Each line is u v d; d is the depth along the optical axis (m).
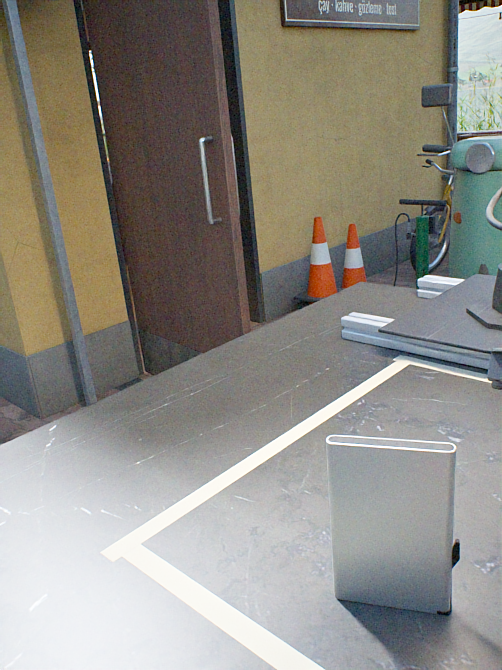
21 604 0.572
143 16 2.338
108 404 0.964
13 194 2.582
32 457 0.830
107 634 0.529
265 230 3.719
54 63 2.602
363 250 4.476
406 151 4.666
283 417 0.869
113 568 0.607
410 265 4.789
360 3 3.916
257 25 3.373
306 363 1.041
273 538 0.627
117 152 2.794
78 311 2.907
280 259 3.864
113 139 2.786
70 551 0.638
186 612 0.544
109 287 3.005
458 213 2.349
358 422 0.834
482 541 0.592
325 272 3.757
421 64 4.597
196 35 2.137
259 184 3.610
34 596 0.580
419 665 0.470
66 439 0.869
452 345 0.943
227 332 2.547
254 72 3.421
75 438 0.869
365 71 4.130
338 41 3.878
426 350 1.014
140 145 2.627
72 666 0.500
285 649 0.496
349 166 4.194
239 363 1.069
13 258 2.633
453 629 0.498
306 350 1.095
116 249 2.994
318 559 0.592
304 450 0.781
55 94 2.631
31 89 2.405
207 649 0.504
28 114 2.425
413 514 0.485
